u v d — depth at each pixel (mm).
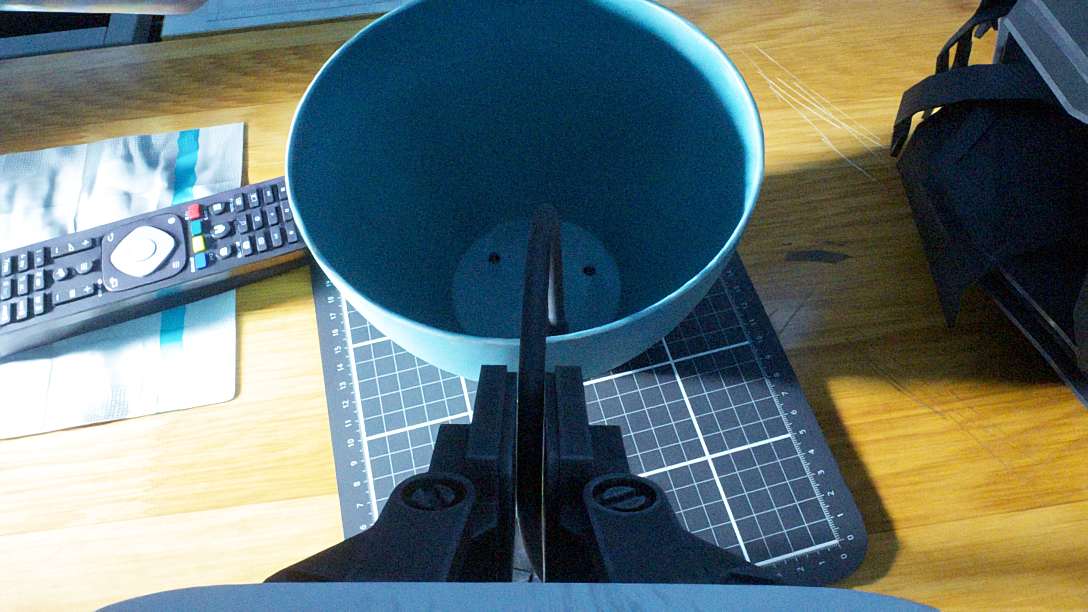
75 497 358
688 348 389
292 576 102
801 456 360
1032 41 281
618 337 266
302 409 379
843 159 454
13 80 501
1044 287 319
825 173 449
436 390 380
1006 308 333
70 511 354
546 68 384
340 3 533
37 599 334
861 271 414
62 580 338
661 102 368
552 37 372
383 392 380
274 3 534
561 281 239
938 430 368
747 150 314
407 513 108
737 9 524
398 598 81
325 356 391
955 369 384
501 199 418
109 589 336
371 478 358
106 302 385
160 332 401
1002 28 475
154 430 374
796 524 344
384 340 395
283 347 397
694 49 336
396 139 375
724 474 356
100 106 487
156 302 396
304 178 312
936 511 348
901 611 81
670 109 366
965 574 334
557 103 396
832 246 423
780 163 454
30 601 334
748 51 502
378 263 362
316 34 518
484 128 400
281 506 354
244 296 413
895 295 406
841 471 358
